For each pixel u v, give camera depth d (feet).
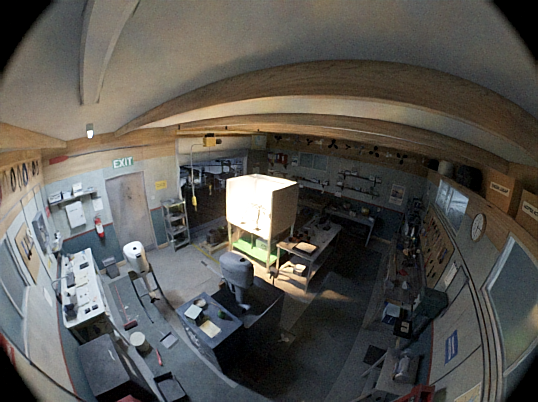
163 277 11.013
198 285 10.932
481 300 2.176
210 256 13.974
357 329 8.246
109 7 0.182
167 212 12.609
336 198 19.307
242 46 1.233
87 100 1.150
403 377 3.008
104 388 2.039
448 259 5.251
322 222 14.093
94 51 0.424
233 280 7.104
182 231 14.078
